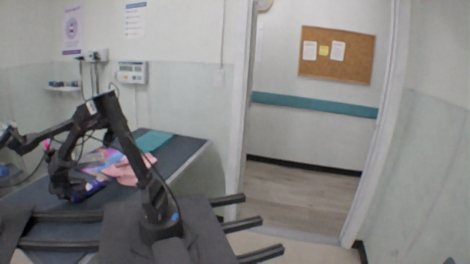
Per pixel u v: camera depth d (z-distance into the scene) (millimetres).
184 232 624
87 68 1803
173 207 628
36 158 1872
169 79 1583
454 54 685
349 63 2326
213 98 1523
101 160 1006
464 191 544
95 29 1672
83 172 945
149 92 1660
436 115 842
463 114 622
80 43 1758
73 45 1792
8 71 1446
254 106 2813
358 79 2340
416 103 1061
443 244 575
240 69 1403
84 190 682
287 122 2743
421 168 921
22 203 640
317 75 2476
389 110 1191
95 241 548
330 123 2585
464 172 570
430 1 840
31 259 435
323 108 2546
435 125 844
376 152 1290
